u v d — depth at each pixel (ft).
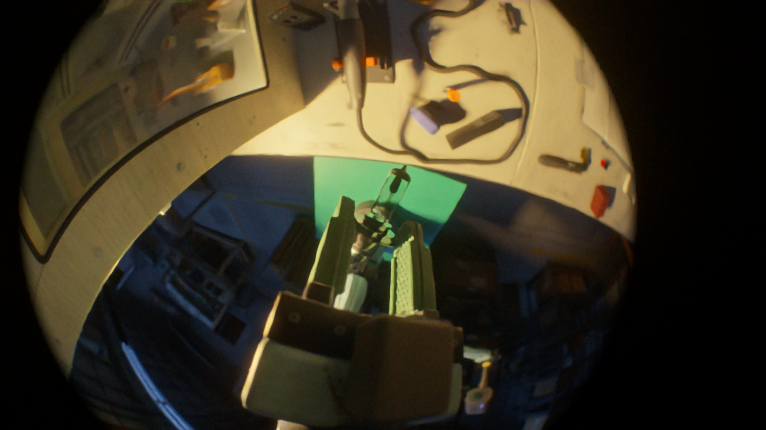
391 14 0.618
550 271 3.275
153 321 12.424
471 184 3.758
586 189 0.475
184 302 9.317
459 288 4.126
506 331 6.228
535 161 0.748
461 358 0.194
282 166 5.732
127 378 2.811
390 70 0.867
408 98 0.959
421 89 0.887
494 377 8.295
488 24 0.387
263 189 6.846
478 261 4.705
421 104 0.951
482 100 0.745
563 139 0.496
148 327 11.624
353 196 1.986
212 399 7.901
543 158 0.663
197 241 12.100
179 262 10.152
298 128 1.396
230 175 7.061
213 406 7.426
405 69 0.841
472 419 5.915
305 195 6.229
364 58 0.681
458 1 0.375
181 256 10.300
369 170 1.705
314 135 1.392
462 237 4.862
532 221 3.324
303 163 5.362
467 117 0.865
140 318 10.908
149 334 11.239
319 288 0.265
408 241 0.413
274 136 1.526
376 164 1.636
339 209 0.400
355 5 0.488
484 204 3.891
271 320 0.195
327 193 2.095
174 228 6.363
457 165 1.101
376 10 0.617
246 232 9.957
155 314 12.849
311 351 0.181
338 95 1.112
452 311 4.602
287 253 5.873
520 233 3.755
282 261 5.662
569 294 2.368
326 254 0.313
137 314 10.658
